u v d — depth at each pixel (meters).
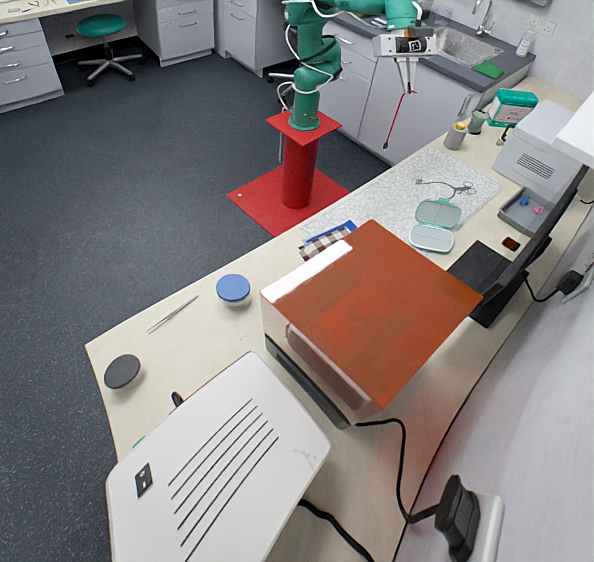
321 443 0.459
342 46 2.070
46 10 1.920
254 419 0.471
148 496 0.407
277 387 0.511
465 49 2.043
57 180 1.737
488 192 1.192
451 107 1.730
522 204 1.146
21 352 1.094
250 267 0.855
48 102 2.254
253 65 2.803
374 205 1.090
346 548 0.482
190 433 0.450
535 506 0.312
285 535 0.483
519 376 0.523
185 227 1.668
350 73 2.109
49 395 1.020
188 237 1.623
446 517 0.351
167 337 0.667
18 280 1.276
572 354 0.433
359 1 0.900
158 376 0.604
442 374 0.677
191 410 0.470
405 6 0.864
